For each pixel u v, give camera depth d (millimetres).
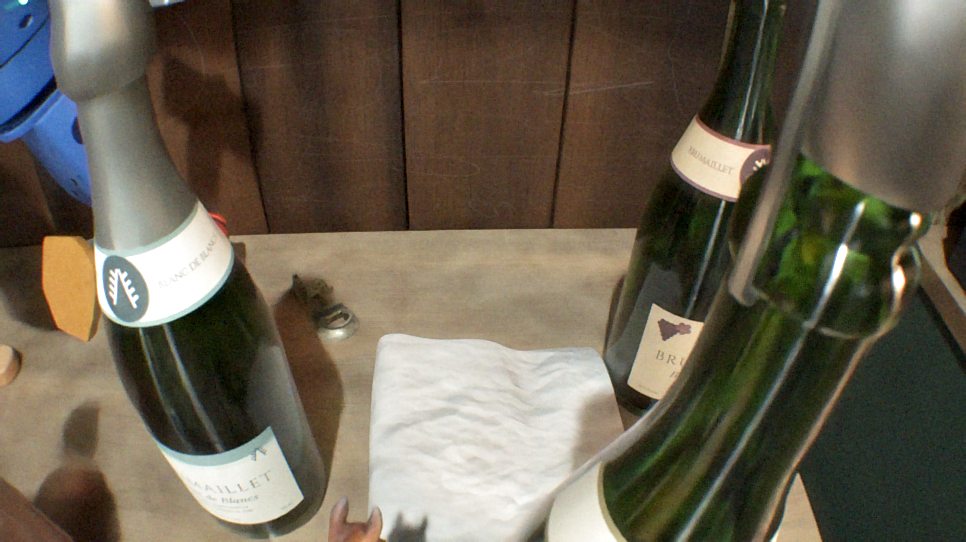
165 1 272
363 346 436
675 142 517
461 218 557
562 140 512
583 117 496
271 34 421
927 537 497
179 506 312
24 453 311
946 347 525
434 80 465
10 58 195
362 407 391
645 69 468
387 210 543
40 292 455
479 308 474
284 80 449
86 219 510
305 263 510
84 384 377
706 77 474
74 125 248
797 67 59
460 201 545
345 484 342
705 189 283
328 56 440
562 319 468
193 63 427
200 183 504
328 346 434
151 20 156
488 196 543
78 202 495
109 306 193
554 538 137
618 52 457
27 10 193
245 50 426
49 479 300
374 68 452
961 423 477
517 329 457
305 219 542
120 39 142
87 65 138
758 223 67
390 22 427
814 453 832
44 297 450
